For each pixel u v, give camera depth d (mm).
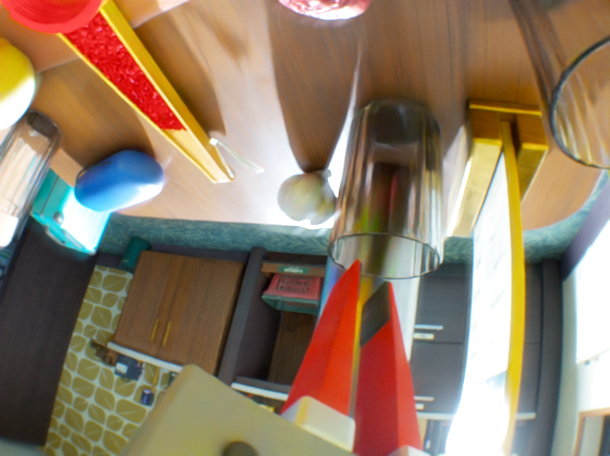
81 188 398
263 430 61
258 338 2447
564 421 1321
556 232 1663
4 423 2261
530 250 1871
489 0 168
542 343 1677
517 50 188
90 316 3331
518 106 219
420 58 215
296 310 2541
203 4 212
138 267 2783
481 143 213
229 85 270
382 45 214
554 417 1448
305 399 84
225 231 2449
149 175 357
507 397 146
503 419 141
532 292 1870
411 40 206
